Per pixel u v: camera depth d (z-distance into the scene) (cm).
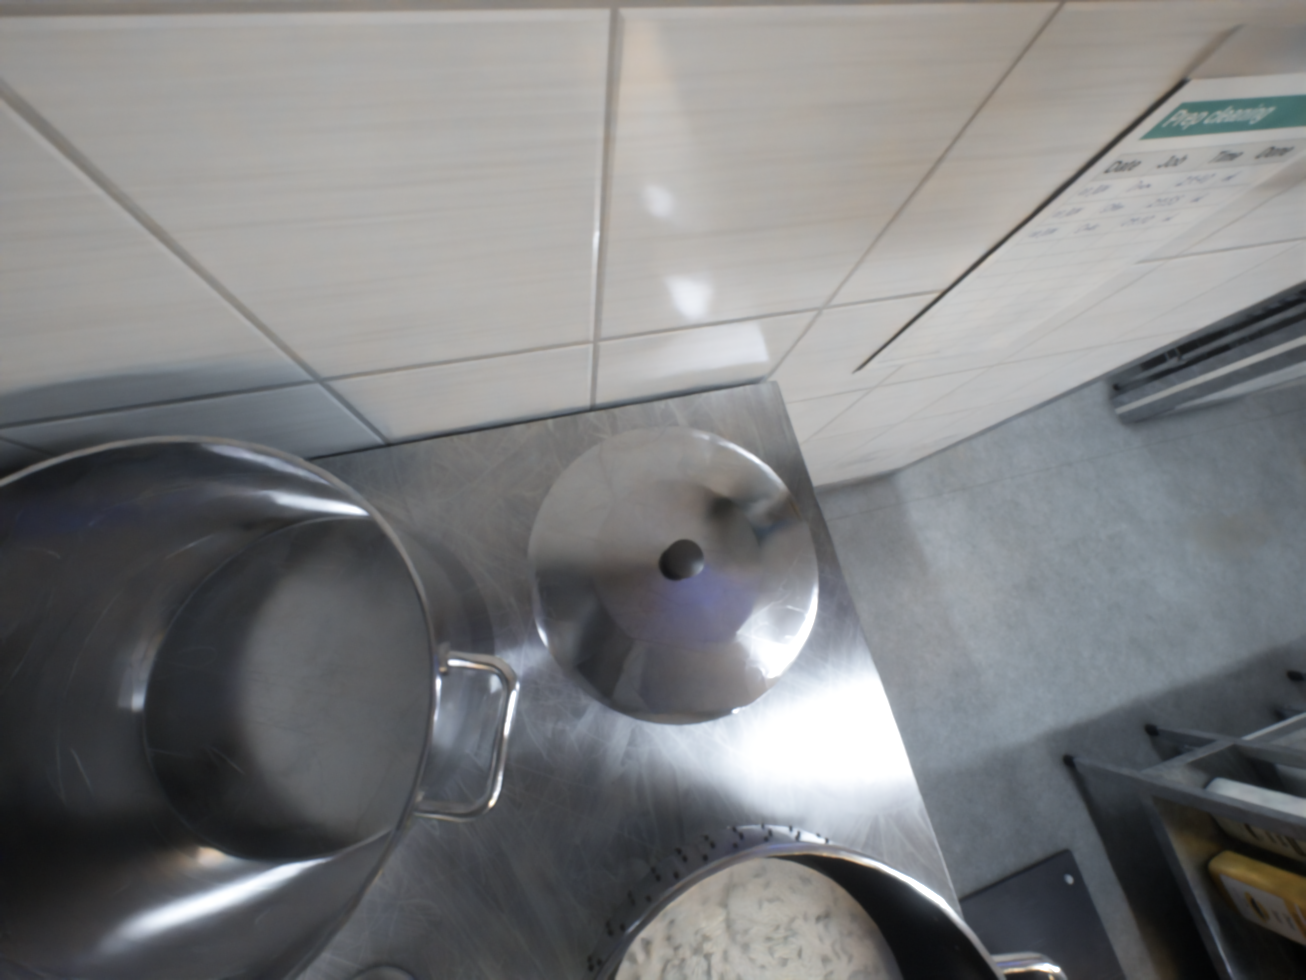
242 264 21.6
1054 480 155.6
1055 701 135.1
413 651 36.5
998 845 122.7
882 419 77.5
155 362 26.1
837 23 17.8
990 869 120.9
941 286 39.3
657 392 46.0
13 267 19.2
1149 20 20.8
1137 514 156.0
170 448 23.2
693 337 37.6
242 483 28.9
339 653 35.8
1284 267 54.6
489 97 17.4
